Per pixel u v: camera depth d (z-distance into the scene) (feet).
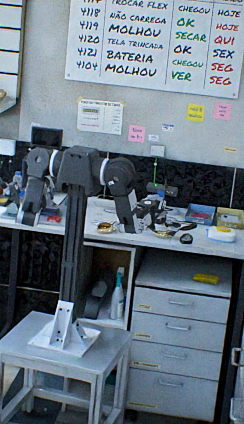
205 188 13.274
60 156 10.578
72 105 13.259
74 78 13.126
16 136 13.517
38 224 11.868
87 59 13.024
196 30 12.687
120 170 10.316
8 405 11.677
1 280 14.152
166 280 11.966
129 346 11.655
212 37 12.680
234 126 12.989
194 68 12.832
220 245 11.730
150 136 13.207
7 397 12.818
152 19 12.736
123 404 11.942
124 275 13.415
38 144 11.978
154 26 12.758
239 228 12.555
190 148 13.170
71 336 11.121
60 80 13.186
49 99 13.286
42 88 13.257
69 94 13.221
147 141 13.236
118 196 10.563
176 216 12.916
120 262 13.369
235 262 13.509
